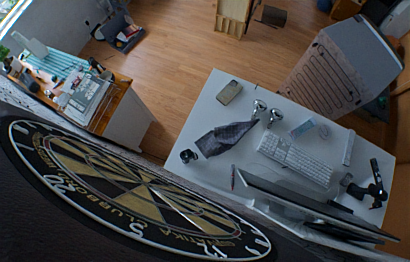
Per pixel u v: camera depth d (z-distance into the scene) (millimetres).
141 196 206
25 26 1437
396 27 1927
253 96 1002
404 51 1905
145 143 2076
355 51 936
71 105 1012
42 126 259
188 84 2255
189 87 2244
